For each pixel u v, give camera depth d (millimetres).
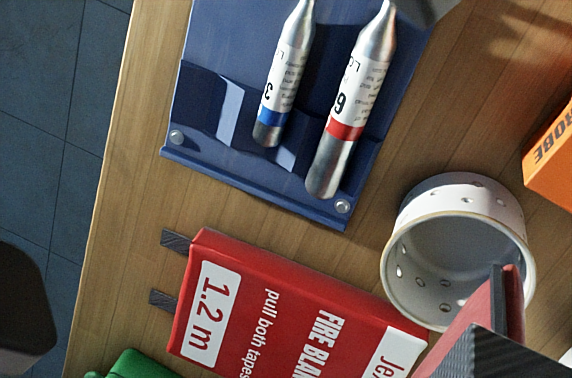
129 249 669
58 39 1614
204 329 641
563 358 573
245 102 520
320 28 480
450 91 482
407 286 521
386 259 486
